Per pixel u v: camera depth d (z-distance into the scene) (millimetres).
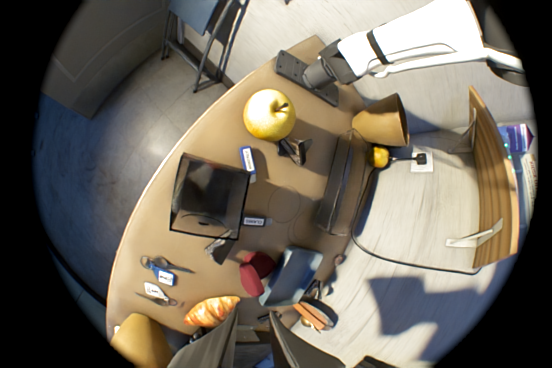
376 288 220
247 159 218
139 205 128
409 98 352
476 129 139
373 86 416
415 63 81
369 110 337
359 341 117
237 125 221
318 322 180
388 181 422
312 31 370
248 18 411
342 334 160
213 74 854
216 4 297
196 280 155
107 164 425
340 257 334
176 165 167
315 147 311
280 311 233
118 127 480
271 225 243
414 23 56
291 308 251
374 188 452
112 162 452
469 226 115
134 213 120
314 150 309
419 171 336
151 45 487
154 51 557
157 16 332
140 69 536
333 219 331
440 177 264
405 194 342
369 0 188
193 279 153
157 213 143
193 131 183
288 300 240
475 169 156
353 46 147
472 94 120
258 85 244
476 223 98
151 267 115
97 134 368
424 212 258
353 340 128
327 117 342
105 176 409
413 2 113
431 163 308
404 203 328
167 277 126
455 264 96
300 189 282
